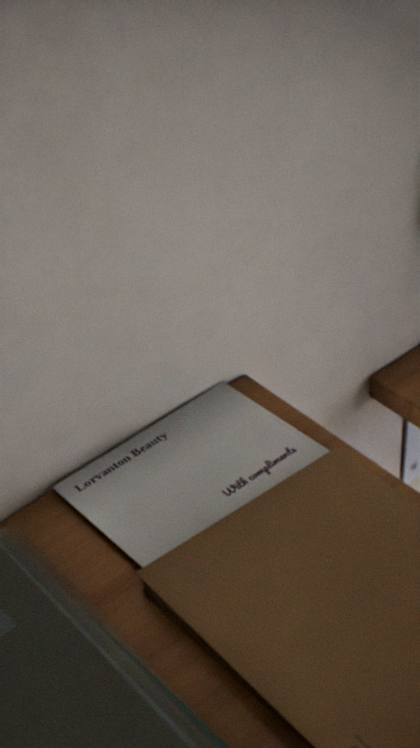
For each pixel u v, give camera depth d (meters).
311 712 0.580
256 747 0.586
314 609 0.628
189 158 0.667
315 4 0.664
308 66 0.688
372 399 0.936
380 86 0.740
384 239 0.831
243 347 0.793
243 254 0.742
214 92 0.652
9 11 0.540
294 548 0.663
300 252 0.778
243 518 0.684
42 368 0.681
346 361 0.883
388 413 0.964
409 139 0.788
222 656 0.613
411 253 0.863
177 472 0.734
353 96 0.728
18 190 0.601
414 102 0.770
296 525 0.676
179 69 0.626
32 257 0.631
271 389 0.839
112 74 0.599
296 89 0.692
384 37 0.717
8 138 0.579
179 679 0.622
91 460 0.753
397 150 0.786
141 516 0.709
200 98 0.647
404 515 0.673
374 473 0.721
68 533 0.711
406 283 0.879
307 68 0.689
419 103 0.774
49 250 0.637
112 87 0.604
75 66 0.582
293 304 0.803
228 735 0.593
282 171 0.723
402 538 0.660
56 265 0.646
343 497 0.689
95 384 0.718
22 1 0.542
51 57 0.569
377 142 0.768
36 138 0.591
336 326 0.850
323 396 0.888
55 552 0.701
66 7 0.559
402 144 0.786
